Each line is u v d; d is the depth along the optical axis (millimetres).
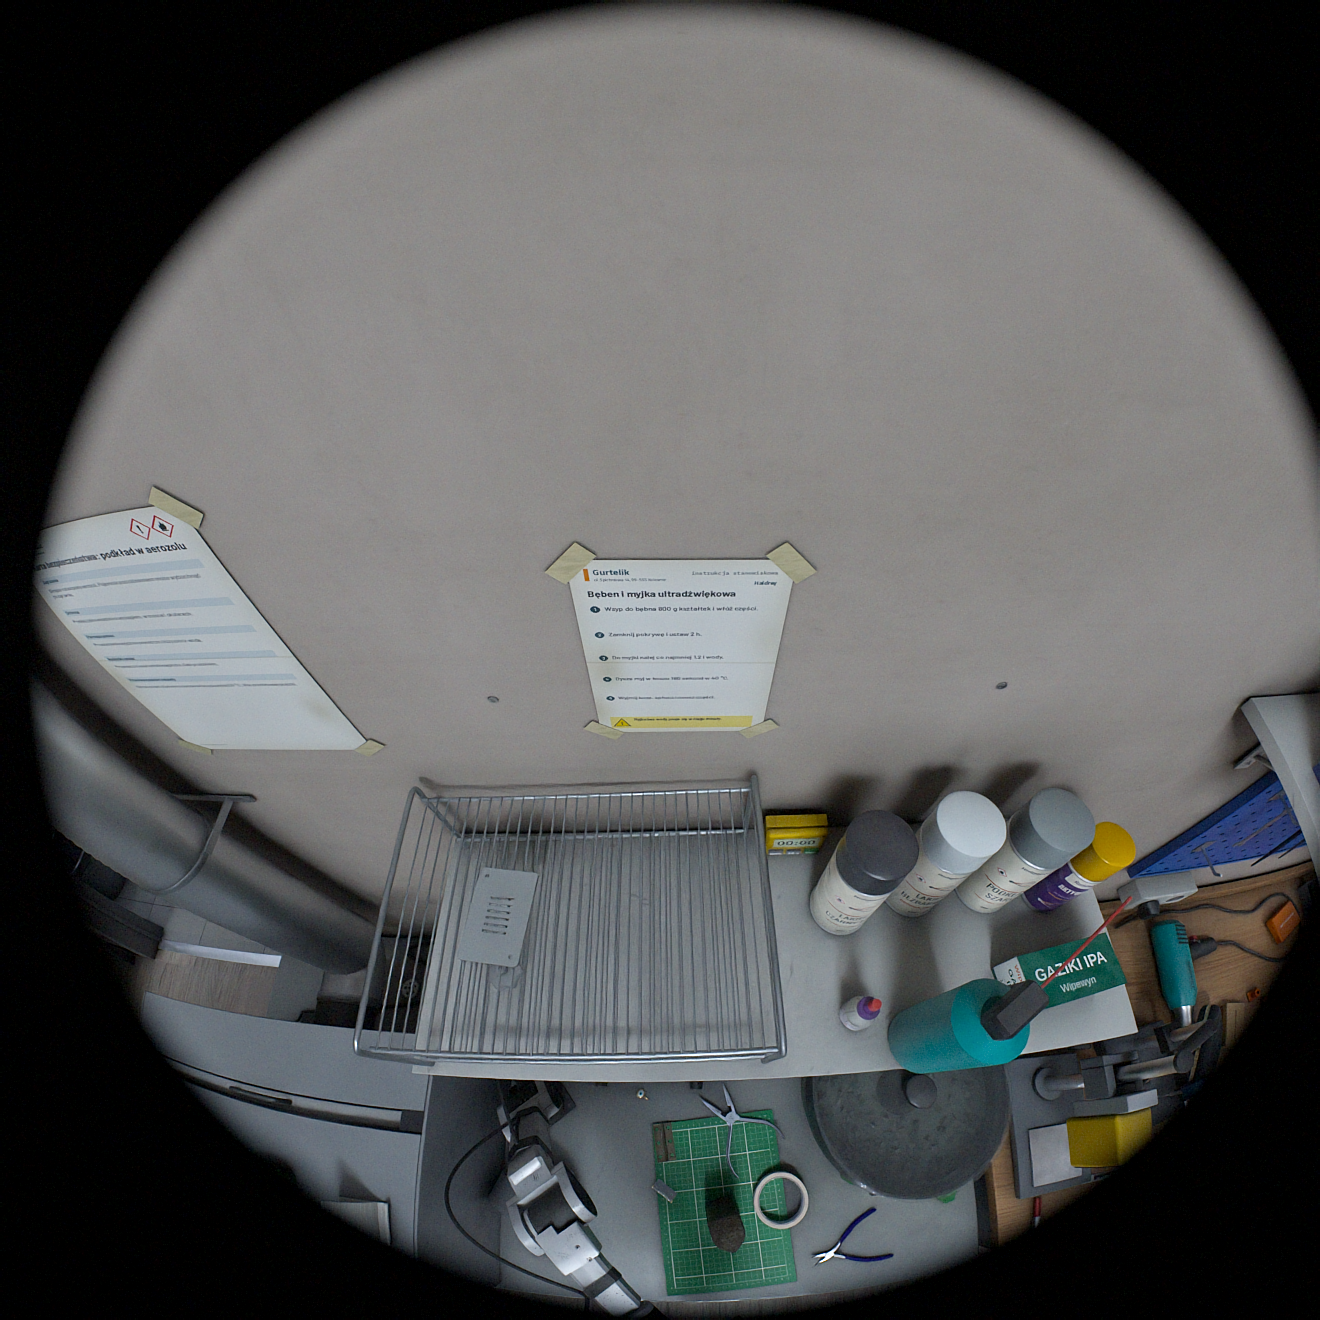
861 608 405
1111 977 528
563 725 518
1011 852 536
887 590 391
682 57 174
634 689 474
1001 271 233
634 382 275
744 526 346
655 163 203
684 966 609
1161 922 1071
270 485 310
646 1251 830
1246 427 286
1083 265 228
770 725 522
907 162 201
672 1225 856
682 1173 910
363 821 687
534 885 518
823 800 657
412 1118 661
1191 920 1114
